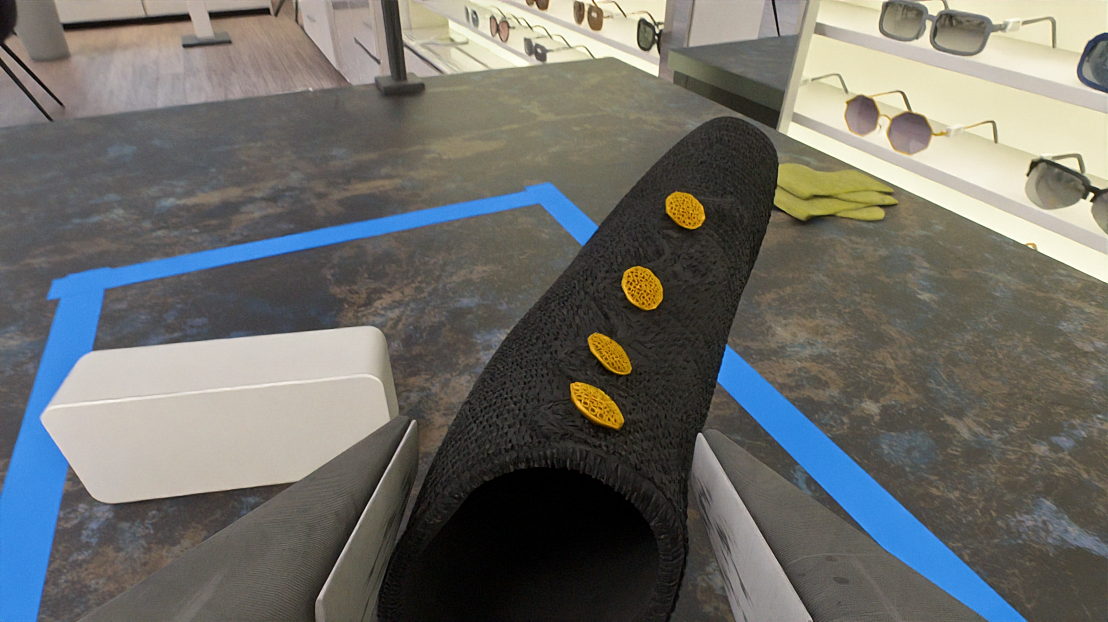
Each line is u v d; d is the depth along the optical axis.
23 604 0.263
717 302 0.155
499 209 0.573
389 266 0.490
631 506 0.163
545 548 0.158
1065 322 0.438
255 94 3.557
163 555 0.283
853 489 0.317
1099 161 0.698
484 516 0.156
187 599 0.068
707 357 0.151
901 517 0.304
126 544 0.287
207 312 0.438
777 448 0.340
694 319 0.150
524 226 0.547
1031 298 0.462
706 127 0.197
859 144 0.797
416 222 0.551
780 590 0.079
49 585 0.270
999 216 0.812
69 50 4.400
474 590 0.134
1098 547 0.290
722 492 0.105
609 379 0.123
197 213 0.562
